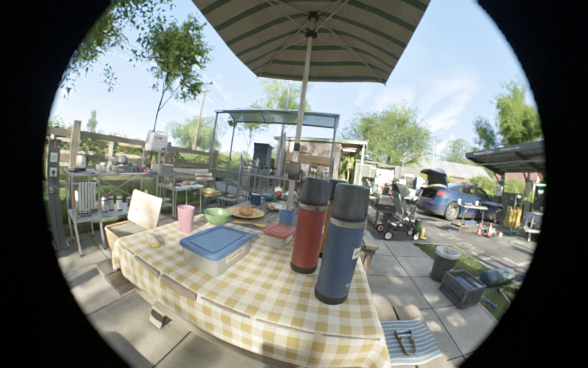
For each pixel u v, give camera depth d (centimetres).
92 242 103.4
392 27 87.3
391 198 323.2
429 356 29.7
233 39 123.0
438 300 106.3
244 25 111.9
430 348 33.2
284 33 132.8
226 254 41.1
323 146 808.5
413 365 28.4
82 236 101.0
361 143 762.4
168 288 31.7
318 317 29.8
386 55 122.4
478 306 78.1
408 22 74.9
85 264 72.1
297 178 114.0
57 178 67.9
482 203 419.2
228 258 43.1
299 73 183.1
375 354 21.8
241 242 48.5
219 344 45.9
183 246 39.6
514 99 705.2
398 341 41.5
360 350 22.5
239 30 115.4
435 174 555.6
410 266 181.5
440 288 122.1
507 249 173.9
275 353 25.3
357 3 83.7
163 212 251.9
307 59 113.0
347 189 34.2
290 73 186.2
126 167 142.5
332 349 22.9
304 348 23.9
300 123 114.6
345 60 158.8
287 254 59.8
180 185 234.9
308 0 92.8
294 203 161.2
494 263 142.3
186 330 68.9
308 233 47.1
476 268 143.2
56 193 66.5
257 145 463.7
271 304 32.8
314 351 23.3
